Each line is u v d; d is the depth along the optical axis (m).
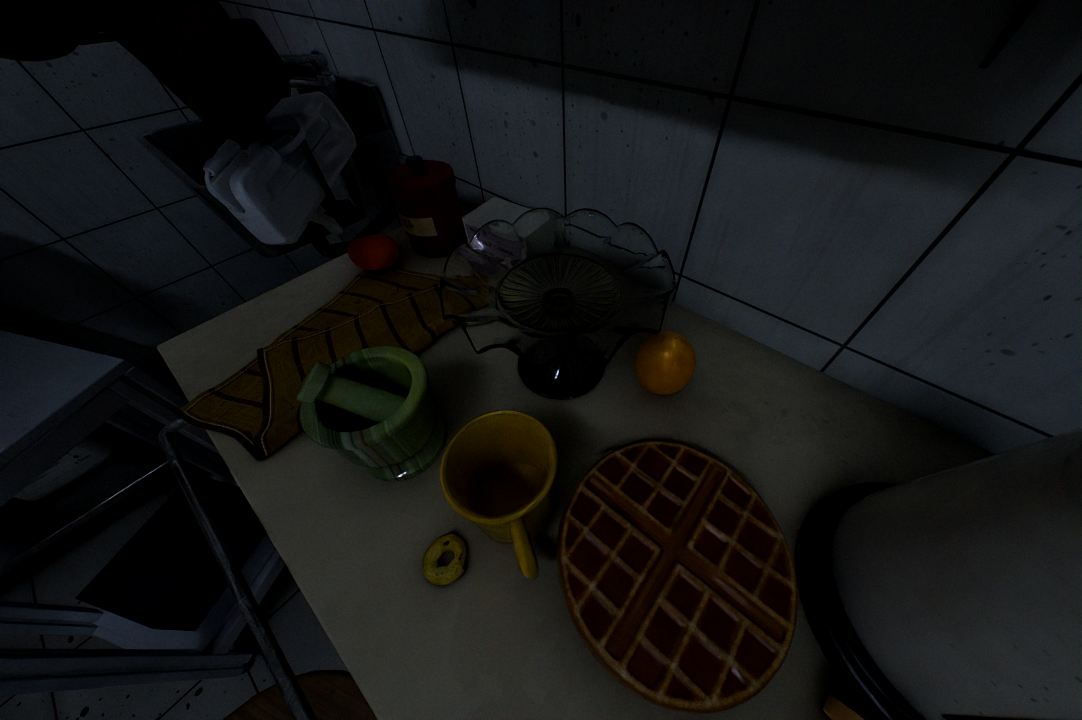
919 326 0.334
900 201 0.290
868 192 0.300
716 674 0.222
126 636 0.748
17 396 0.486
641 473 0.304
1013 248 0.265
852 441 0.361
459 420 0.383
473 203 0.686
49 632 0.700
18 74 0.769
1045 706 0.158
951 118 0.247
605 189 0.469
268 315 0.492
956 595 0.182
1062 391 0.296
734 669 0.223
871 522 0.244
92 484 0.967
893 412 0.382
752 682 0.219
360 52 0.631
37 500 0.929
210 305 1.214
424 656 0.258
